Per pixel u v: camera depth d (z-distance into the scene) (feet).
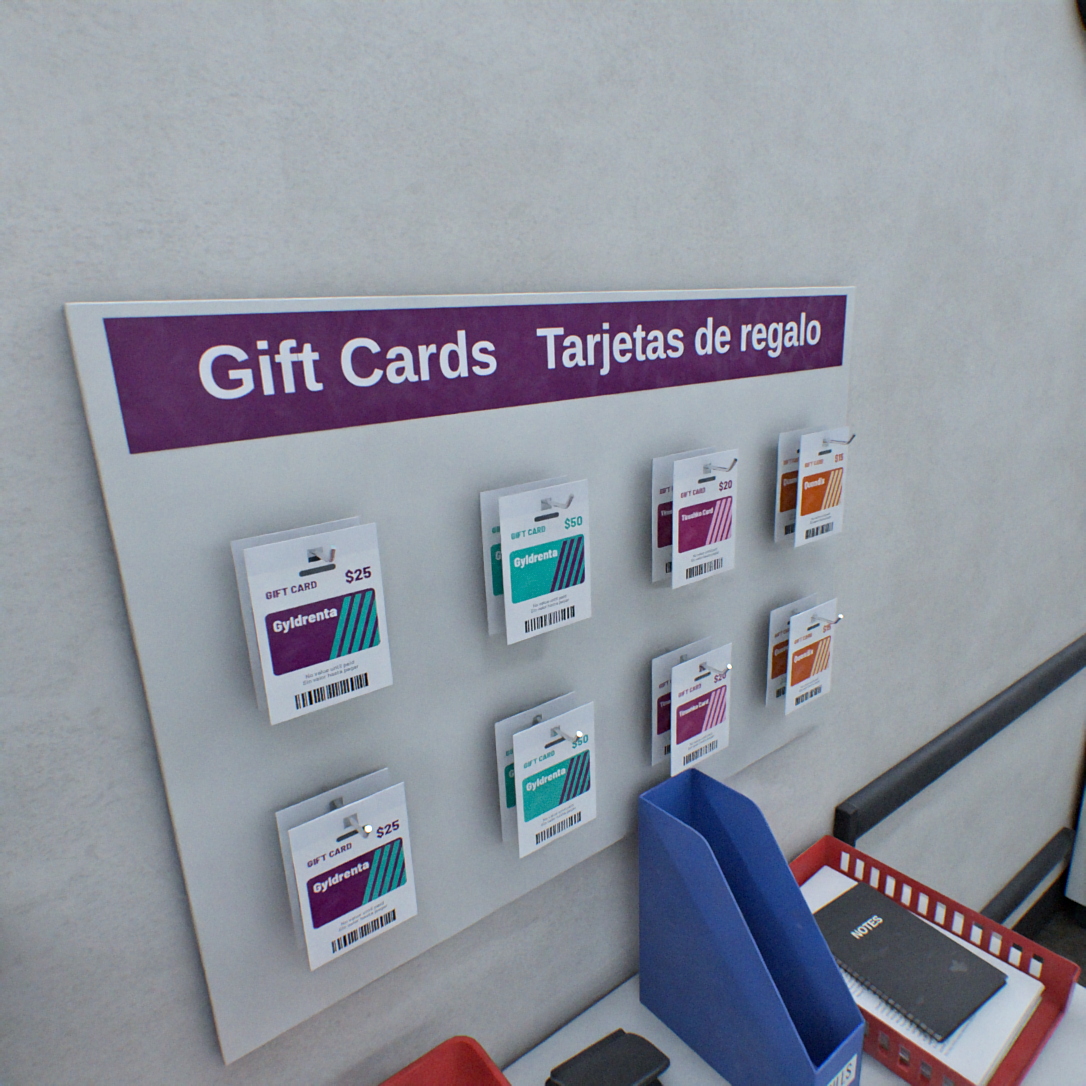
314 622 1.884
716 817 3.092
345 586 1.915
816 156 3.042
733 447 3.004
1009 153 3.955
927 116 3.445
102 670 1.845
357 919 2.148
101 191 1.648
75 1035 1.985
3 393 1.617
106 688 1.858
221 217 1.799
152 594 1.819
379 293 2.069
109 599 1.822
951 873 5.587
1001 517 4.829
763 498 3.189
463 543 2.327
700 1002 2.941
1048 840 6.894
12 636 1.717
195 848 2.012
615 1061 2.789
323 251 1.957
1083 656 6.113
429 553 2.261
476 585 2.388
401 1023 2.657
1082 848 7.128
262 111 1.805
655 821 2.925
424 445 2.177
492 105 2.156
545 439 2.434
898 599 4.223
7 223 1.563
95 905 1.948
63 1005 1.951
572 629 2.678
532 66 2.206
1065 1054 2.960
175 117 1.702
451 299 2.134
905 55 3.256
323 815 2.126
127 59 1.628
